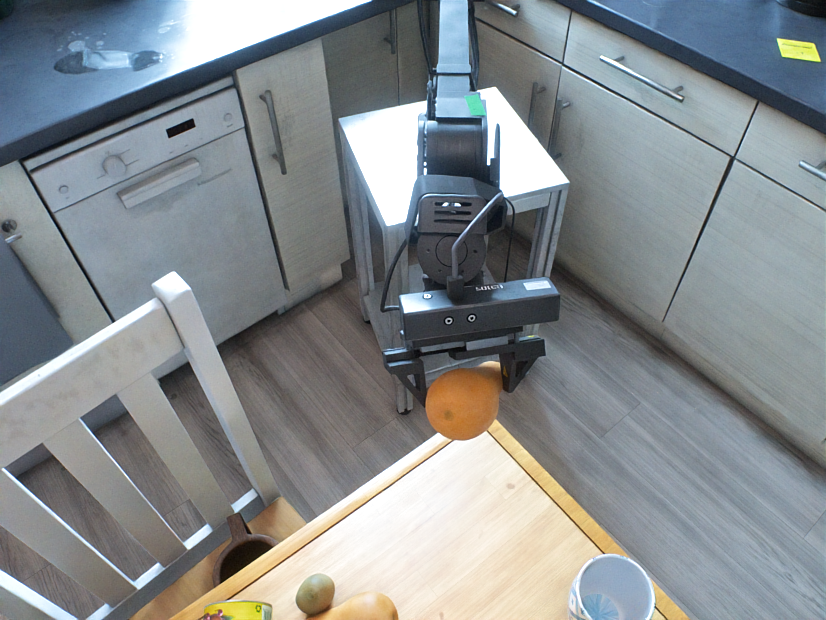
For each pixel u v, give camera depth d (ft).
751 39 4.224
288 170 5.164
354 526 2.662
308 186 5.414
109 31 4.388
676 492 5.290
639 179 5.168
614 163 5.297
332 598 2.405
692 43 4.180
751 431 5.642
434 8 6.202
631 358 6.172
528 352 1.965
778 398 5.128
